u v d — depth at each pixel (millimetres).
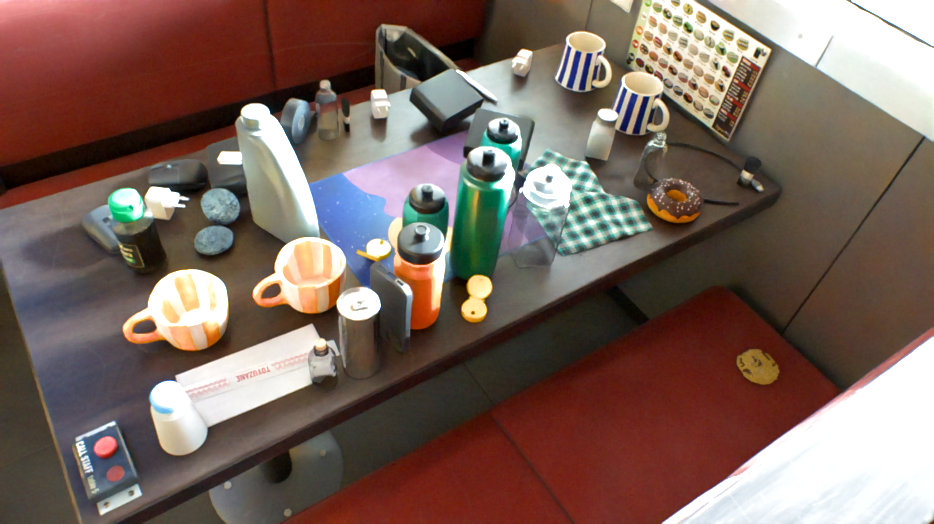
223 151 1245
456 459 1259
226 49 1648
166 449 922
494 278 1181
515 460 1269
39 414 1739
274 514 1614
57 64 1456
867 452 641
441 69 1766
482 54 2173
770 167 1429
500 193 1016
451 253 1144
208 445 940
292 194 1111
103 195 1234
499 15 2023
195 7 1538
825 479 619
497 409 1347
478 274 1143
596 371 1414
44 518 1574
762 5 1298
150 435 942
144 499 885
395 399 1852
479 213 1039
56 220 1185
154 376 1003
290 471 1672
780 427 1362
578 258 1229
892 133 1195
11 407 1745
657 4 1502
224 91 1722
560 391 1375
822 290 1432
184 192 1256
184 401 886
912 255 1244
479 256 1110
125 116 1620
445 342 1085
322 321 1092
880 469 630
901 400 683
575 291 1179
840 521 594
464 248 1104
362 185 1305
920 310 1269
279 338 1063
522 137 1333
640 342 1473
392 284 963
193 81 1654
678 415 1359
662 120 1528
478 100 1426
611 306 2128
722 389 1409
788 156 1384
